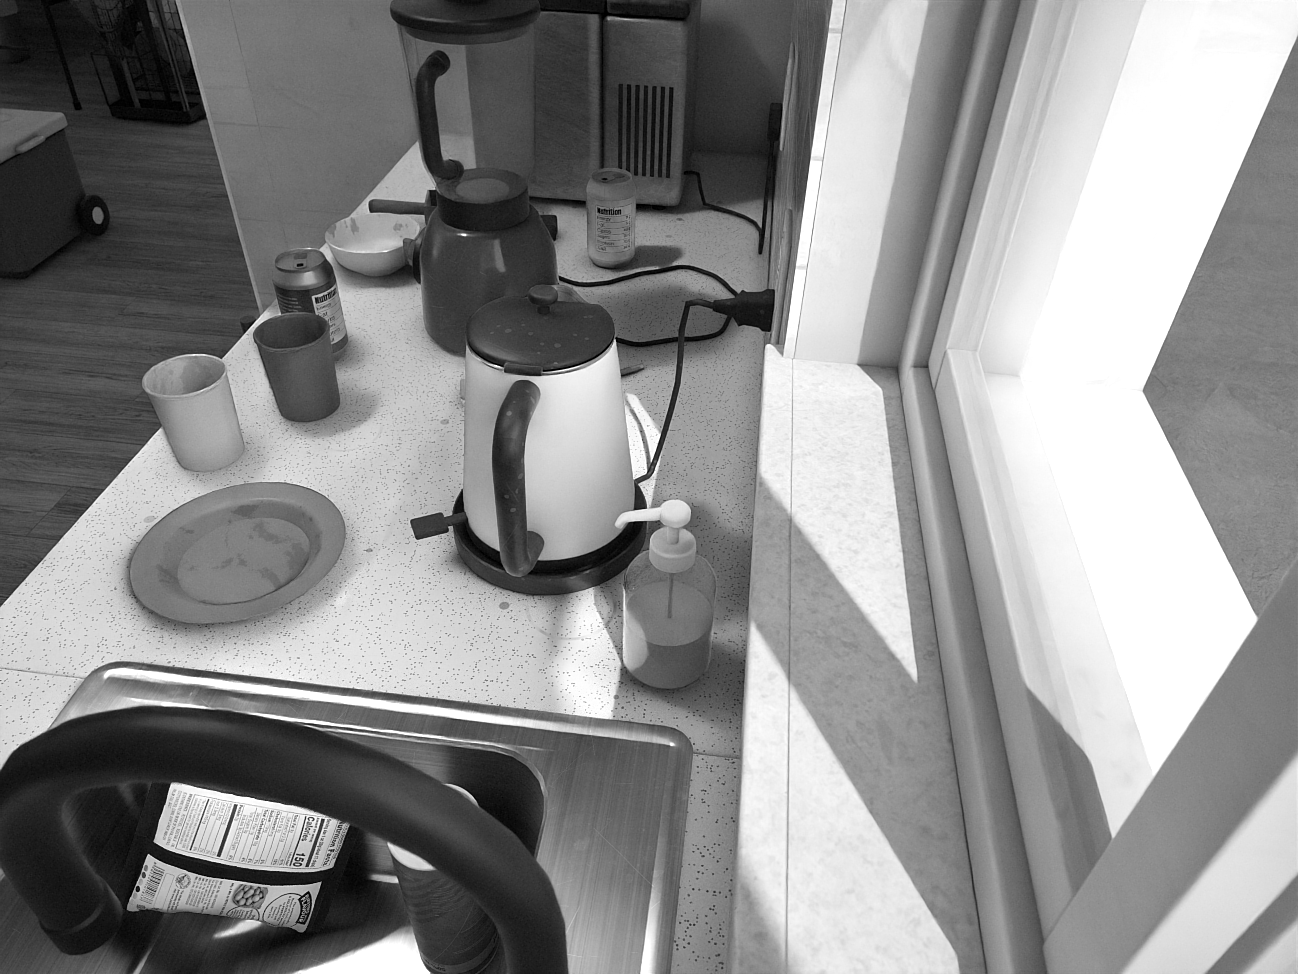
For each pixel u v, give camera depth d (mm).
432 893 657
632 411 1034
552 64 1312
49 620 780
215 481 923
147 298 3012
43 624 776
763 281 1278
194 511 862
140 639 767
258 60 1652
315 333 1001
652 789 671
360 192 1787
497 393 722
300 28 1608
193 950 762
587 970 574
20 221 3008
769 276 1280
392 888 806
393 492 917
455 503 873
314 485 922
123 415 2524
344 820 284
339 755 283
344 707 718
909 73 559
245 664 750
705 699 736
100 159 3889
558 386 714
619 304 1218
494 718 713
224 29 1625
